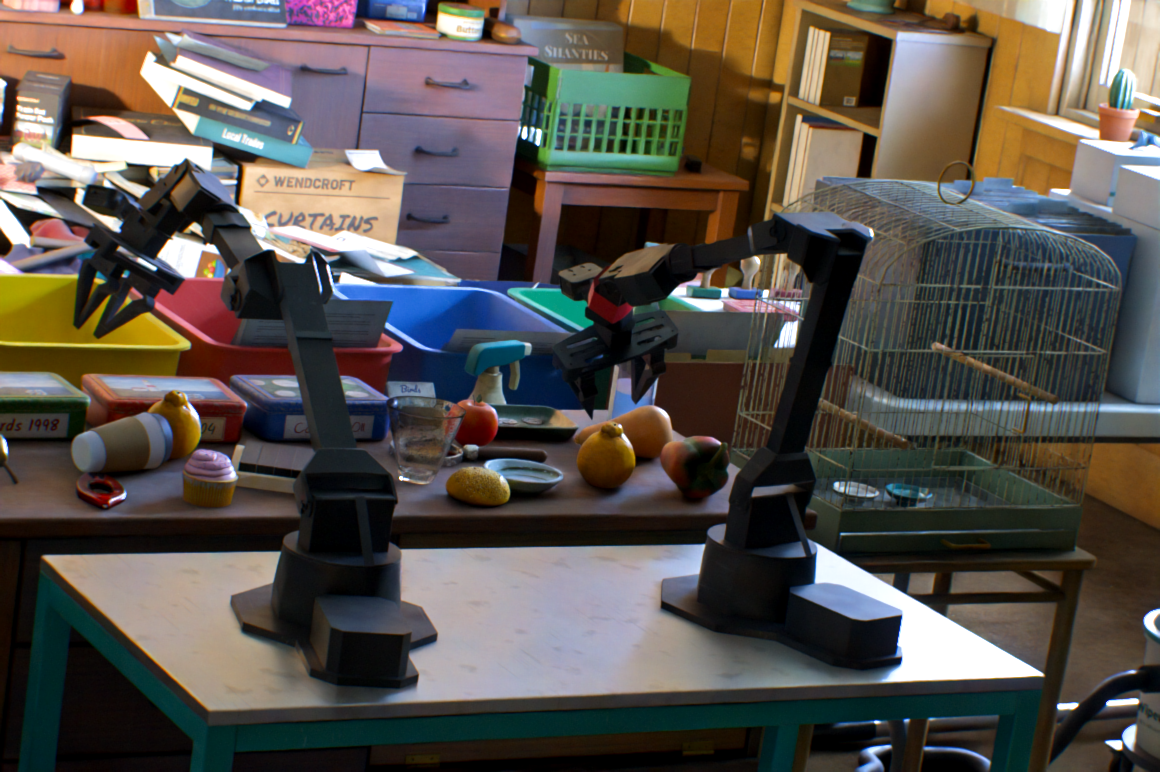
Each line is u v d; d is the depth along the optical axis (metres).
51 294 4.864
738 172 8.910
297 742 3.237
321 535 3.441
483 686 3.360
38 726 3.593
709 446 4.069
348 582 3.418
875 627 3.597
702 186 8.344
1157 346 5.139
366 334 4.696
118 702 3.744
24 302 4.848
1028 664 6.296
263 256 3.611
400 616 3.366
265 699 3.230
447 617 3.563
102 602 3.447
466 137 8.019
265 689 3.258
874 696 3.565
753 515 3.682
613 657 3.511
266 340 4.630
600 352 3.934
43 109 7.240
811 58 8.212
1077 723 5.490
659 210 8.724
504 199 8.113
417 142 7.961
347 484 3.479
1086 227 5.045
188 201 3.793
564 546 3.990
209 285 4.989
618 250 8.803
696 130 8.814
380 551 3.475
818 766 5.569
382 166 7.629
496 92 8.023
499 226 8.127
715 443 4.078
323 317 3.580
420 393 4.252
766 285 8.402
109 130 7.346
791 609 3.646
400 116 7.922
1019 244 4.972
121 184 7.135
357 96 7.855
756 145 8.913
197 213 3.803
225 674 3.285
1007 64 7.950
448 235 8.069
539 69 8.174
